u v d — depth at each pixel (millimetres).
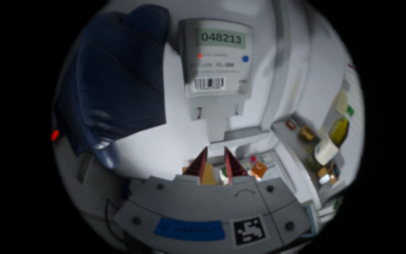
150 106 105
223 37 119
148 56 87
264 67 238
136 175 655
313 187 101
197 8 104
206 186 64
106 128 54
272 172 477
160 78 116
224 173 359
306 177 153
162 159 478
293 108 389
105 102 51
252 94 303
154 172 600
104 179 486
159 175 646
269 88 293
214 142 352
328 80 113
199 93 202
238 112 268
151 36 77
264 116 361
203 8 105
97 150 113
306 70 231
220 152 506
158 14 61
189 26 98
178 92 262
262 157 592
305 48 151
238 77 177
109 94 54
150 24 64
